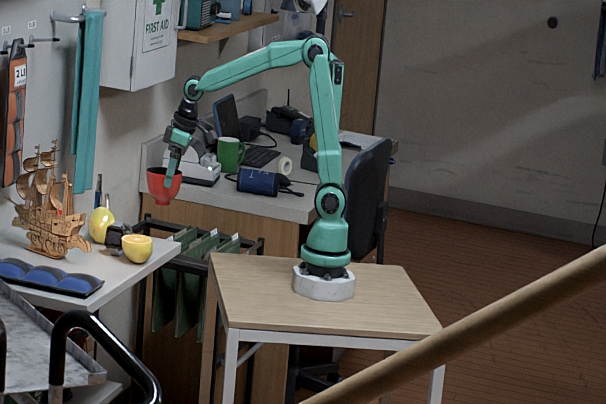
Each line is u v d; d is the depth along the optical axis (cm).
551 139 823.3
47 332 289.3
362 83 801.1
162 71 467.3
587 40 809.7
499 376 602.5
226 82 390.0
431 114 840.5
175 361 502.6
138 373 253.0
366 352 611.4
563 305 708.2
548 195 828.4
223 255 423.2
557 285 211.6
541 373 611.9
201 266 447.9
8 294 306.3
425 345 219.0
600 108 813.1
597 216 822.3
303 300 392.3
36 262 371.9
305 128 580.2
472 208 841.3
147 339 504.3
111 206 475.8
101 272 370.7
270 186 491.6
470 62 829.9
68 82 426.3
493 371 607.4
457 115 836.4
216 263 414.9
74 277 353.1
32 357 275.6
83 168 423.5
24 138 402.9
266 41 592.5
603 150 815.5
